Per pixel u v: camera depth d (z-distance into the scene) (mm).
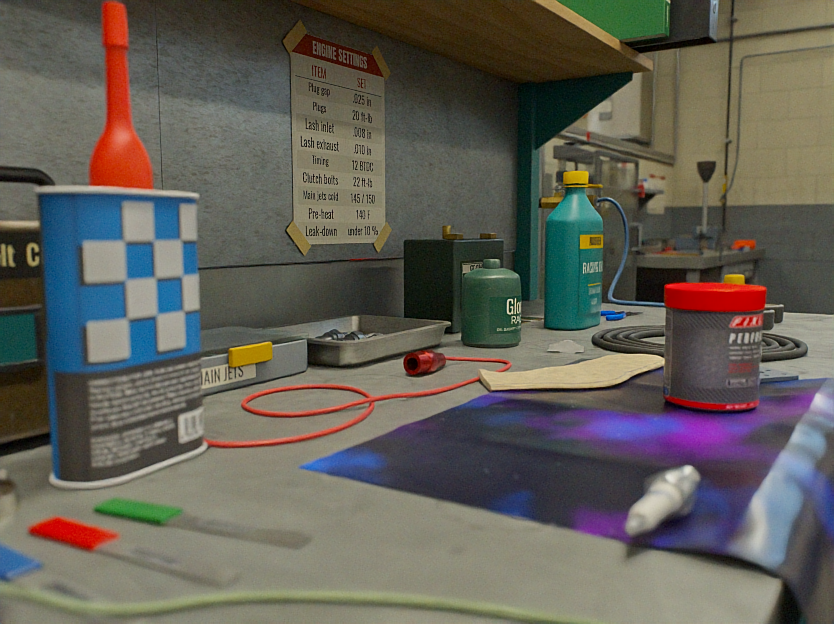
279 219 939
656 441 501
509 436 514
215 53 840
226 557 327
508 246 1469
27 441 510
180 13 798
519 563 320
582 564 319
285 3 926
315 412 576
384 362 810
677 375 593
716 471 420
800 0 5255
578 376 688
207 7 827
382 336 797
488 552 332
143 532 355
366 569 315
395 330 962
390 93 1117
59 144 694
